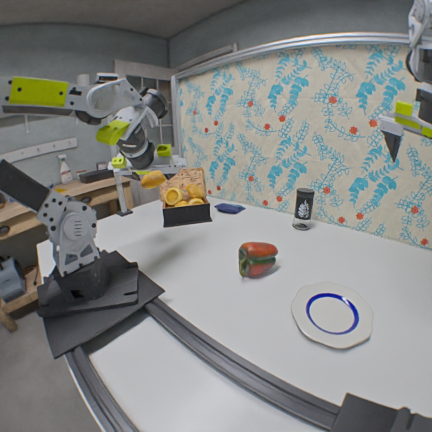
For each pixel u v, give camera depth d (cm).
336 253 48.0
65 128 136.1
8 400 43.5
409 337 21.1
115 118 30.3
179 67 182.7
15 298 92.6
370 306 29.8
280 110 61.9
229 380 21.3
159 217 77.3
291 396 16.7
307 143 60.6
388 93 37.0
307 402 15.5
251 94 66.0
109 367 22.2
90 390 16.3
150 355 25.0
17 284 95.0
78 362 19.9
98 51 128.1
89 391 16.0
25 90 14.6
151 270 45.5
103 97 23.8
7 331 86.4
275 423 15.3
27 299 100.2
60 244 24.4
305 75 50.8
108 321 26.7
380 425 9.6
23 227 93.4
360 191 54.4
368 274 38.4
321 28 88.3
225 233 62.3
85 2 74.1
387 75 34.6
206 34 146.0
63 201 23.7
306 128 58.7
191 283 41.1
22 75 86.6
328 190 61.8
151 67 159.4
